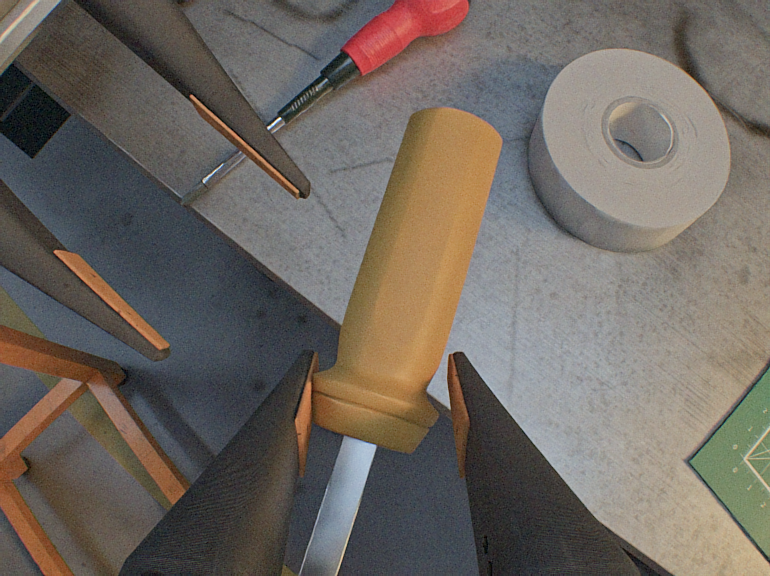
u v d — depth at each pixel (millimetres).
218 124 153
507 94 316
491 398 142
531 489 106
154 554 86
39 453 1120
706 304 281
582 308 284
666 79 272
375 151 310
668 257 288
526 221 296
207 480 107
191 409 1133
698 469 258
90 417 1135
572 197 265
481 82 318
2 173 1296
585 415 271
